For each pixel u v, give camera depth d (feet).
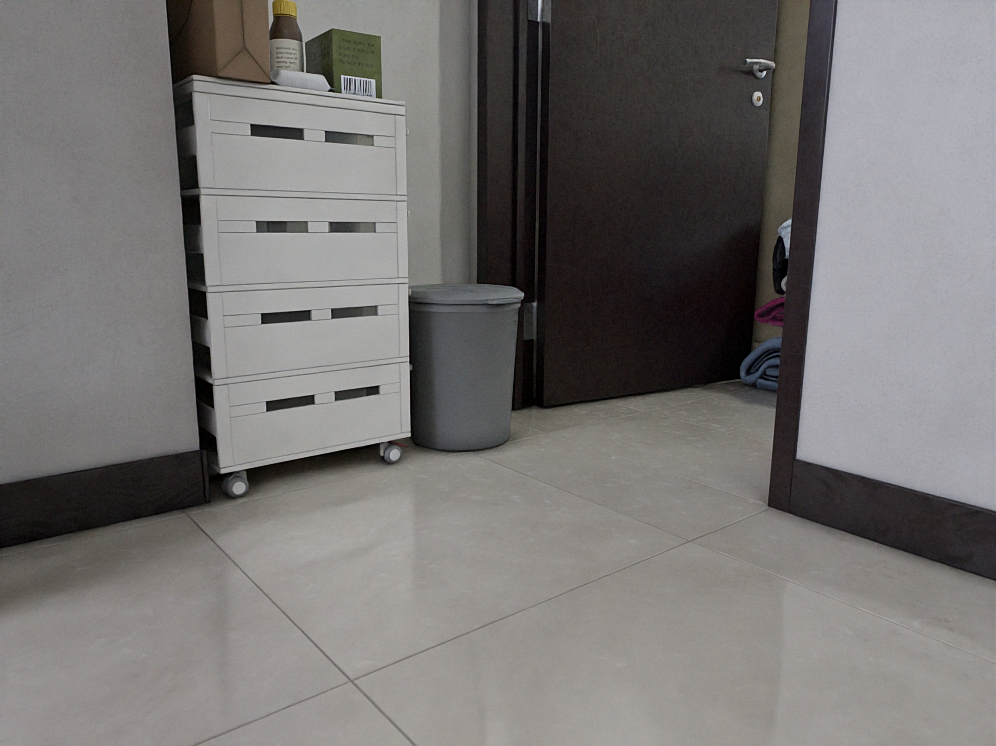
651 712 2.484
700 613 3.125
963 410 3.478
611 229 6.650
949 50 3.349
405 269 4.828
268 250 4.246
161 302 4.015
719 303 7.518
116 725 2.400
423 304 5.116
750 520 4.128
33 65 3.492
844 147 3.767
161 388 4.086
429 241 6.104
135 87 3.773
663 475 4.869
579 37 6.132
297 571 3.479
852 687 2.627
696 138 6.977
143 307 3.962
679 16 6.624
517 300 5.121
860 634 2.971
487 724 2.418
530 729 2.395
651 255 6.944
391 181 4.670
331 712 2.471
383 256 4.719
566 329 6.587
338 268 4.537
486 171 6.013
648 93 6.597
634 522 4.088
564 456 5.259
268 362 4.352
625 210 6.694
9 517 3.697
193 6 3.960
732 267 7.524
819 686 2.631
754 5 7.059
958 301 3.441
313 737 2.350
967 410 3.465
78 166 3.671
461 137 6.138
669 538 3.880
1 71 3.420
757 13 7.096
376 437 4.902
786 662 2.776
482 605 3.178
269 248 4.248
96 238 3.771
